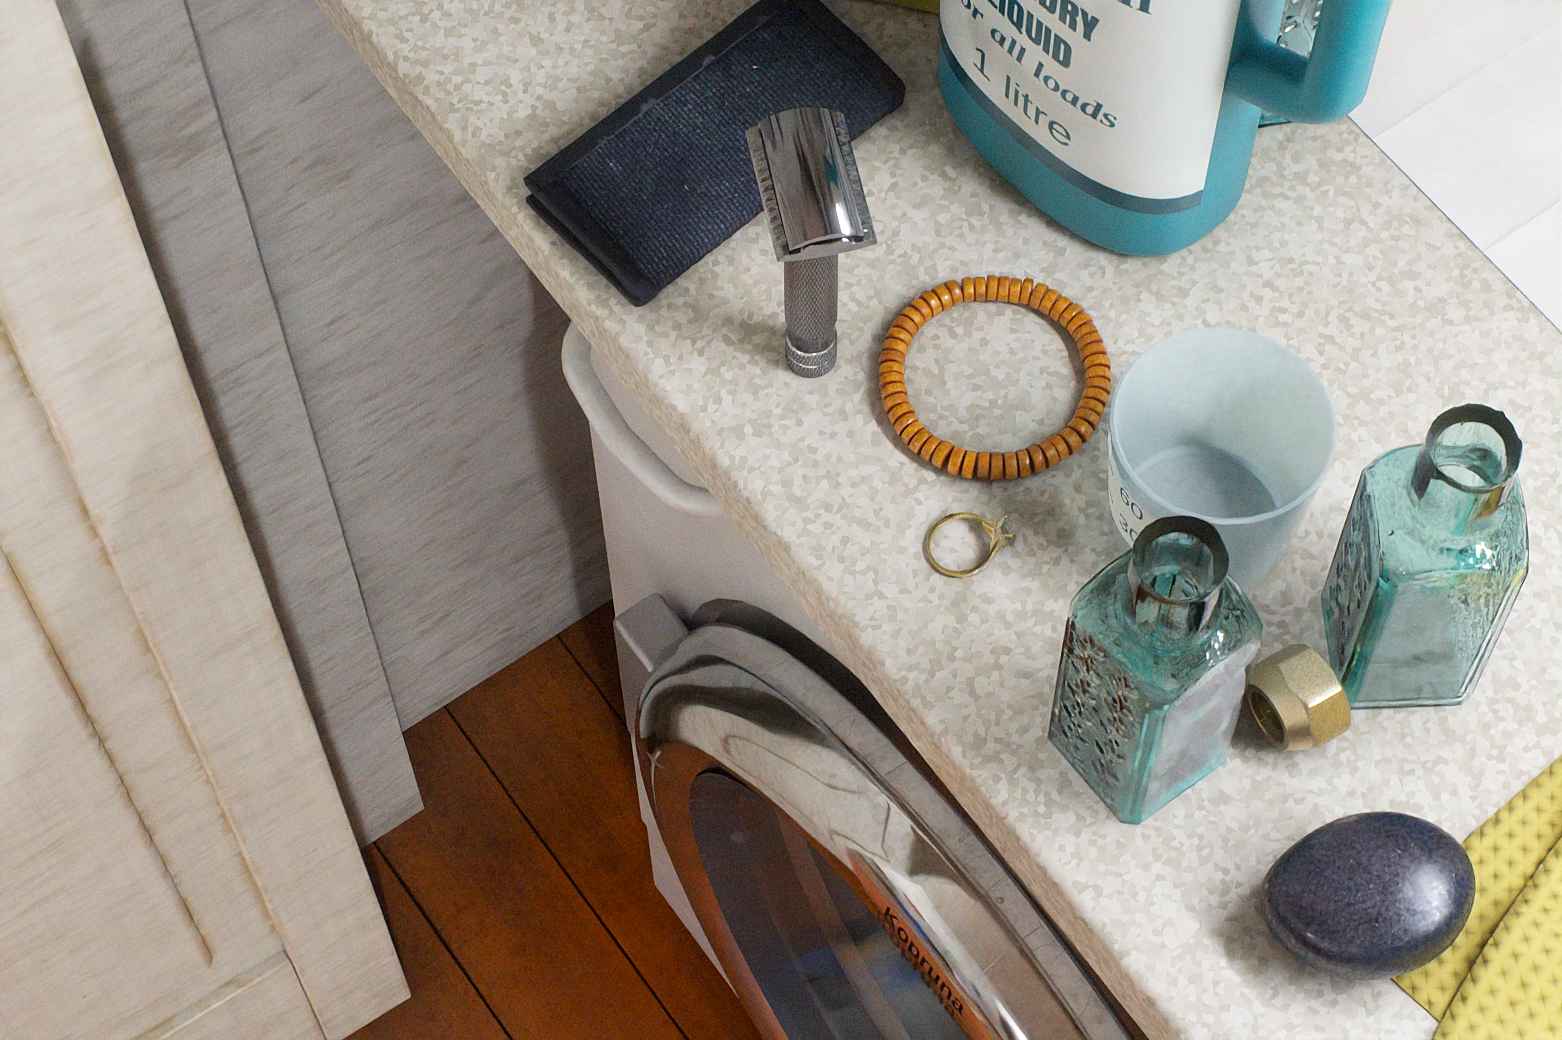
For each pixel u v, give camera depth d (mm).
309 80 1318
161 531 1221
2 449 1131
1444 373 933
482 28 998
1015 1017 1098
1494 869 857
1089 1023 1094
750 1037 1777
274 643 1348
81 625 1259
